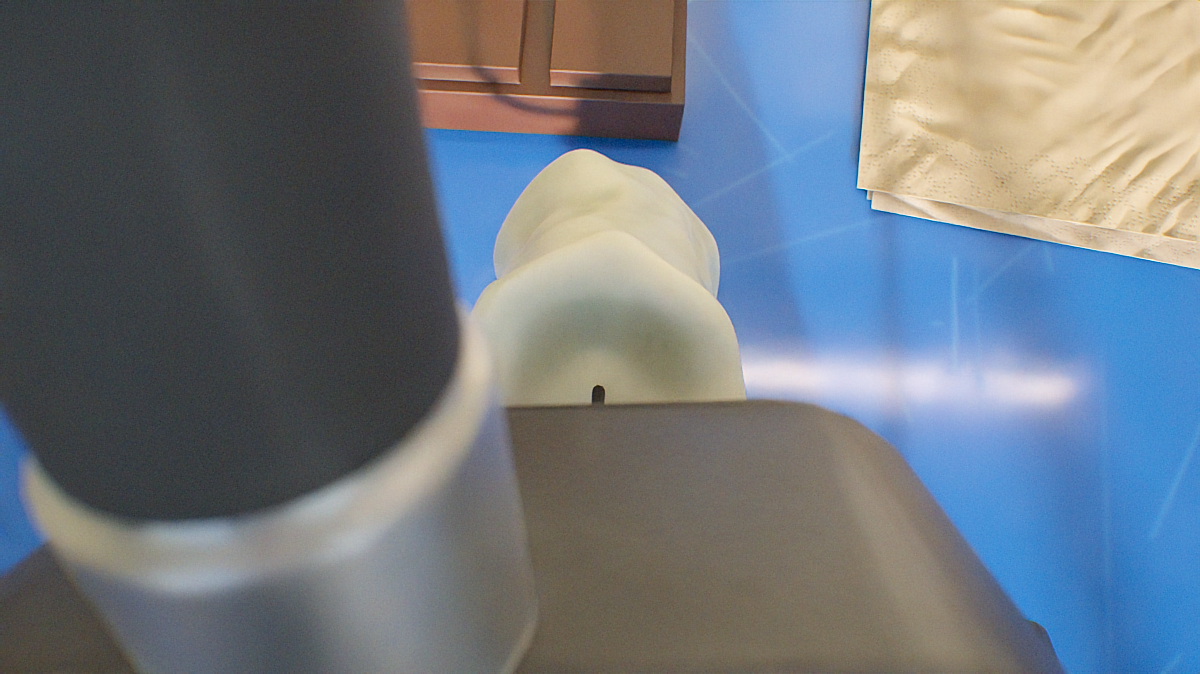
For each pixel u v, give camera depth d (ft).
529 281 0.426
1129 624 1.024
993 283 1.151
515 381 0.443
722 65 1.240
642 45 1.104
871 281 1.147
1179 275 1.163
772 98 1.226
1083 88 1.235
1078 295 1.150
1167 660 1.013
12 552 1.010
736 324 1.123
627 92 1.117
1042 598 1.030
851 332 1.124
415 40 1.097
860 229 1.169
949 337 1.126
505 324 0.430
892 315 1.133
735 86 1.230
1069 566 1.043
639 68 1.094
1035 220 1.173
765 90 1.230
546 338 0.443
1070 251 1.169
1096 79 1.241
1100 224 1.171
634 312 0.435
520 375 0.444
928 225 1.174
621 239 0.429
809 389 1.100
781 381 1.102
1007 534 1.052
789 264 1.151
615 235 0.430
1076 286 1.154
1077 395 1.108
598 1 1.123
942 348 1.122
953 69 1.238
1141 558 1.048
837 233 1.166
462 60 1.090
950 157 1.194
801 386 1.101
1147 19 1.276
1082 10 1.277
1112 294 1.152
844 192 1.185
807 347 1.117
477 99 1.122
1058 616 1.025
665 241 0.568
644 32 1.110
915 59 1.241
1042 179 1.189
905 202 1.176
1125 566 1.045
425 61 1.088
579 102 1.119
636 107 1.124
